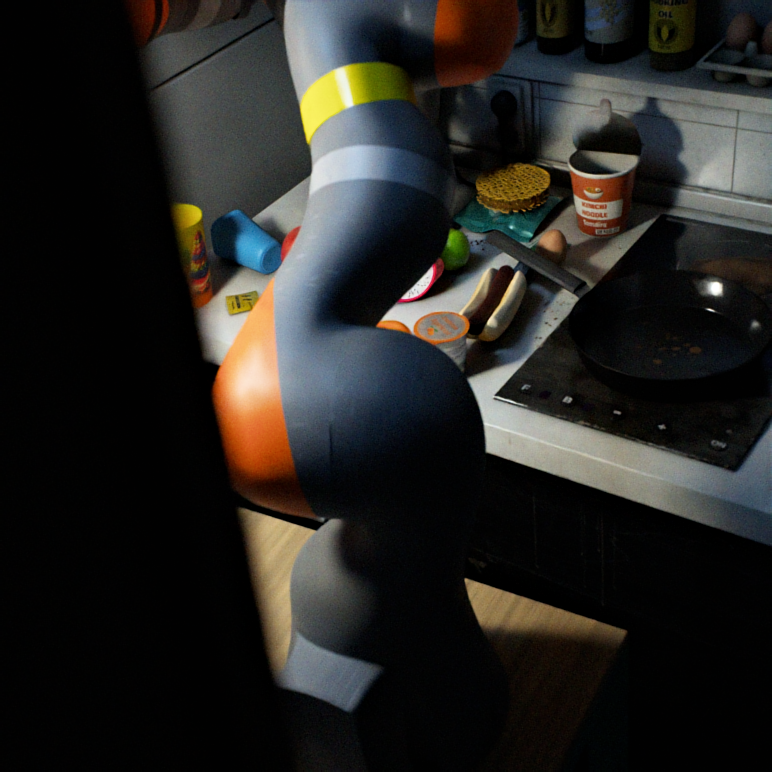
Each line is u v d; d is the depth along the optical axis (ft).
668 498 4.703
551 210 6.334
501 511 5.356
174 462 0.645
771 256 5.765
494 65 4.169
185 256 0.625
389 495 3.562
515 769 4.187
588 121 5.916
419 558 3.738
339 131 3.878
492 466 5.237
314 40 3.984
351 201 3.767
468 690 4.149
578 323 5.323
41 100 0.546
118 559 0.664
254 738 0.778
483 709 4.212
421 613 3.884
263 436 3.567
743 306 5.315
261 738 0.786
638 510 4.913
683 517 4.804
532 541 5.348
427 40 4.033
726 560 4.802
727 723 5.283
